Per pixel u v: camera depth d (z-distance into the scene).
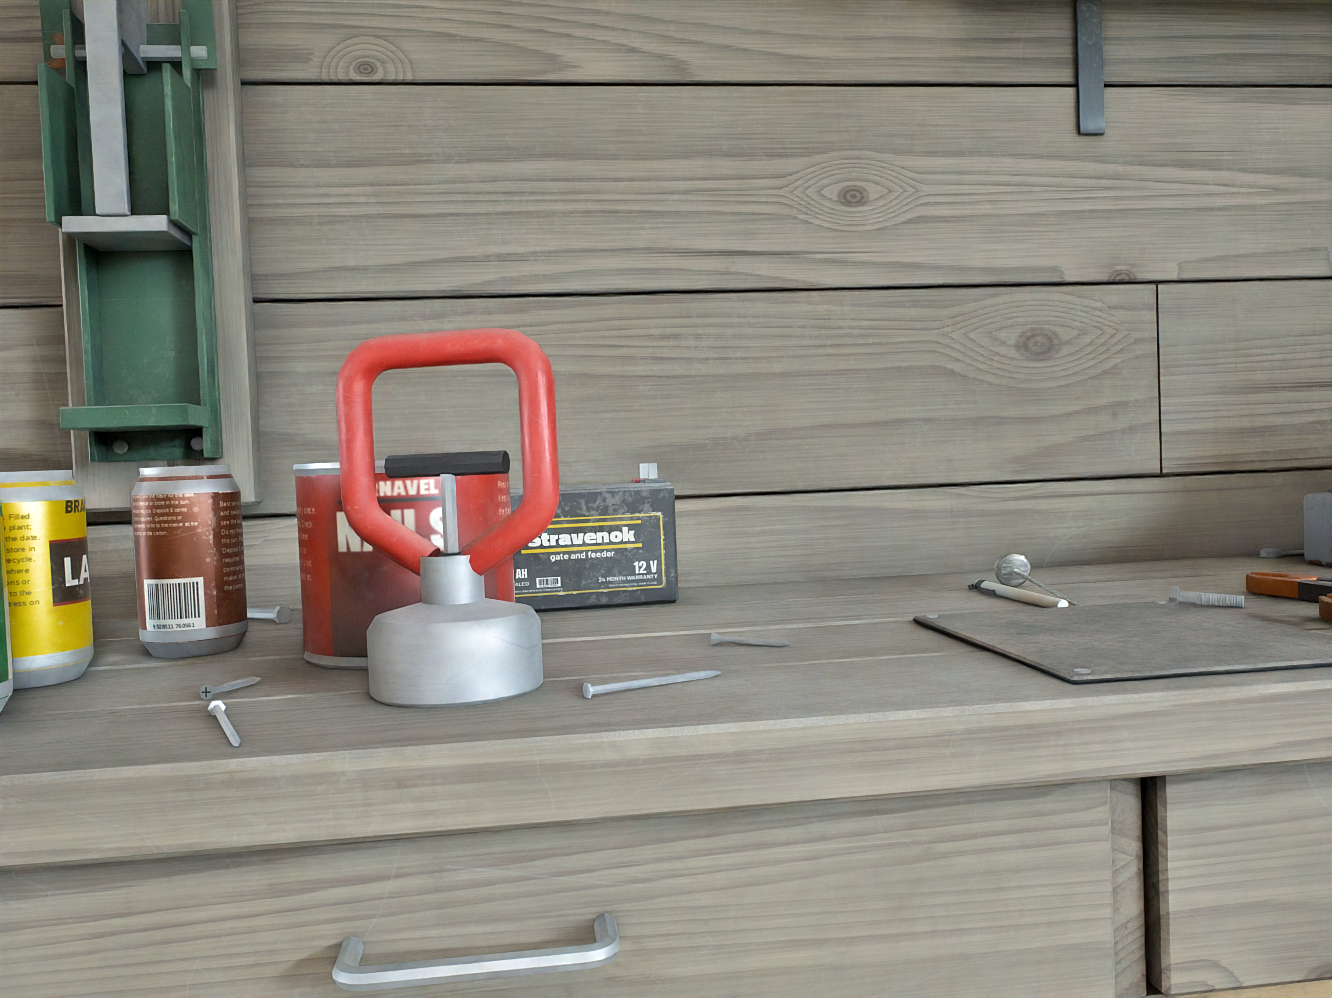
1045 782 0.508
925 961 0.530
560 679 0.611
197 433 0.928
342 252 0.980
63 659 0.647
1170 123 1.076
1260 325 1.096
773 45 1.024
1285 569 0.964
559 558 0.878
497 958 0.469
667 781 0.484
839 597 0.895
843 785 0.494
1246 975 0.552
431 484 0.660
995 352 1.062
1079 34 1.056
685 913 0.515
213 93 0.925
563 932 0.507
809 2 1.027
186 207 0.866
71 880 0.479
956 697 0.522
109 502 0.924
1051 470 1.073
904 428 1.053
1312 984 0.570
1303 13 1.091
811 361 1.039
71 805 0.452
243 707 0.565
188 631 0.720
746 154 1.024
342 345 0.984
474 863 0.501
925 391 1.054
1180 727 0.514
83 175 0.893
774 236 1.029
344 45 0.975
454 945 0.501
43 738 0.514
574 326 1.009
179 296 0.923
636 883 0.511
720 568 1.032
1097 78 1.059
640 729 0.485
